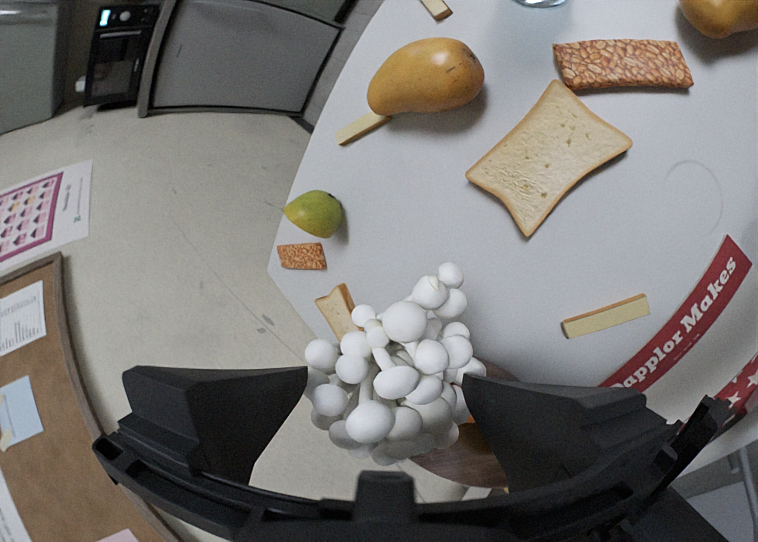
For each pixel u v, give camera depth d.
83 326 0.250
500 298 0.240
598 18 0.088
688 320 0.123
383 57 0.221
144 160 0.548
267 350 0.422
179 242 0.464
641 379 0.160
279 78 0.996
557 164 0.160
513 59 0.154
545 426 0.059
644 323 0.156
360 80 0.248
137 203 0.457
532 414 0.066
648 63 0.078
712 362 0.102
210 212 0.561
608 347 0.182
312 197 0.285
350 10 0.878
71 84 0.401
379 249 0.315
